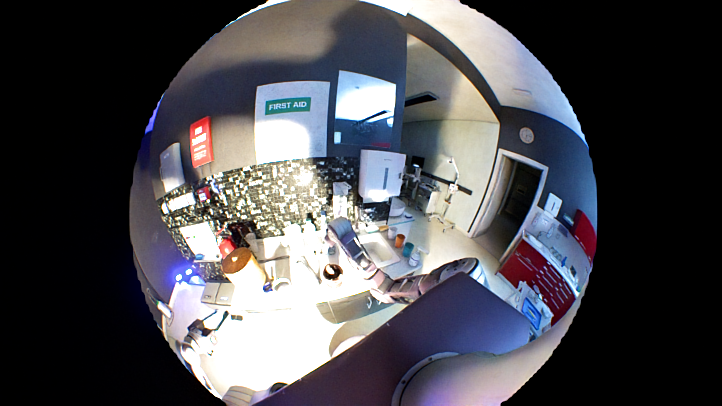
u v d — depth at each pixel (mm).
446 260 1848
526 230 1116
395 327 83
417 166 3323
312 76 418
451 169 2650
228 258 398
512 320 51
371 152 677
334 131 648
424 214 3169
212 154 370
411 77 1029
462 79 685
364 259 433
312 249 815
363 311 919
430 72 803
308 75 406
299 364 552
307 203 809
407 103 1941
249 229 706
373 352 64
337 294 558
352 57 404
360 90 553
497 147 1435
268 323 566
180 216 335
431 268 1715
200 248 518
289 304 464
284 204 746
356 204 896
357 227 957
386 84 567
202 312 458
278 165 618
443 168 2872
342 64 421
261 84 324
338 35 267
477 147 1857
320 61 371
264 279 525
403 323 86
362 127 690
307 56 322
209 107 210
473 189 2196
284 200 733
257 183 607
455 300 100
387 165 755
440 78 854
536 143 629
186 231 397
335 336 884
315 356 665
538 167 739
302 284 576
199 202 426
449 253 1996
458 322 77
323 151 565
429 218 2945
